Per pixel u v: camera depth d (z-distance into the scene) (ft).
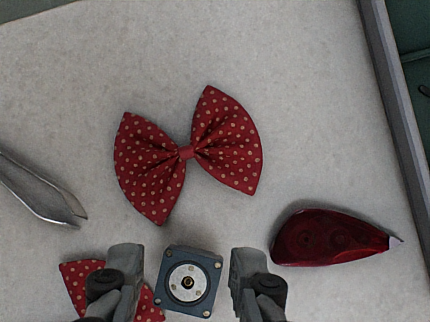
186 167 1.076
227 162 1.054
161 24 1.080
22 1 3.971
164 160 1.050
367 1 0.992
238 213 1.070
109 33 1.085
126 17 1.084
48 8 3.962
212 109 1.043
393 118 1.017
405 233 1.055
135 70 1.082
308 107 1.066
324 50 1.066
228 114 1.055
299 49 1.068
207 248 1.072
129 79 1.082
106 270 0.503
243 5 1.073
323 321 1.061
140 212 1.051
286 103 1.068
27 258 1.088
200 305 0.947
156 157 1.026
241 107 1.050
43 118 1.089
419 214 1.010
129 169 1.051
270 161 1.068
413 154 0.963
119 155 1.051
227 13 1.075
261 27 1.071
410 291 1.054
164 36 1.080
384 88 1.024
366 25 1.034
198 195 1.074
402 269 1.055
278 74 1.069
